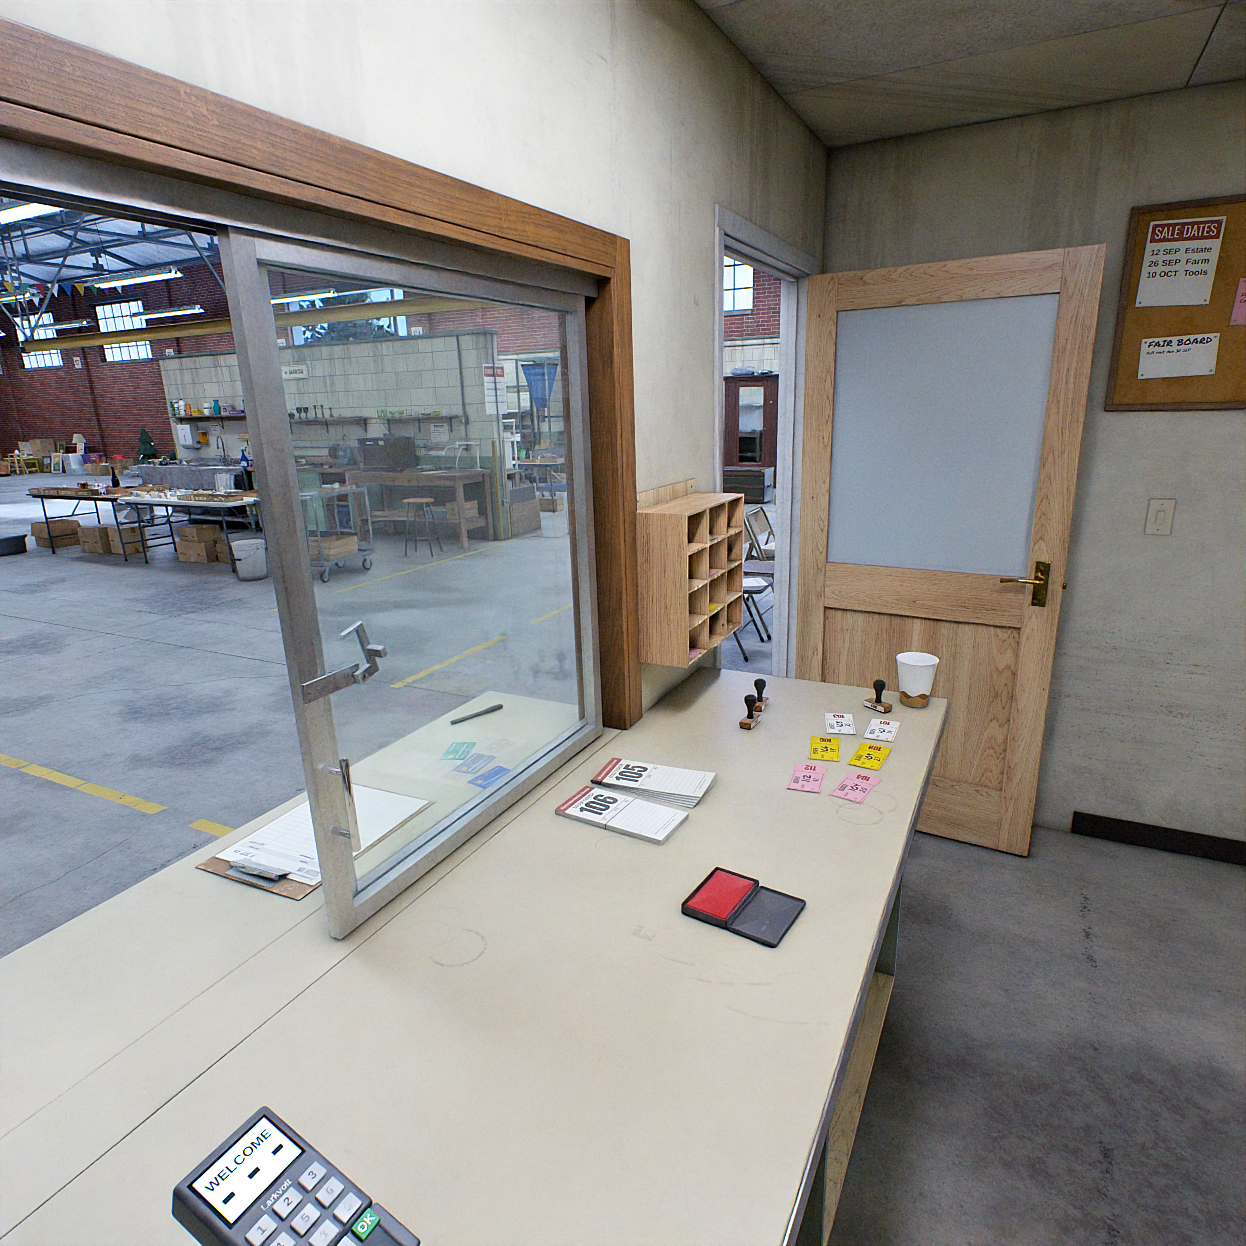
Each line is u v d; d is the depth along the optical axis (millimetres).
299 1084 848
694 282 1834
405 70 982
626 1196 718
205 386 11293
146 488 9116
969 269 2426
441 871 1228
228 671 5089
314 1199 590
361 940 1075
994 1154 1725
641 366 1637
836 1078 838
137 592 7428
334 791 1033
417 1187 733
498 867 1234
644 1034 901
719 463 2072
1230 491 2469
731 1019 919
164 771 3695
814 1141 767
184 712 4415
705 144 1810
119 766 3762
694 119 1744
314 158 860
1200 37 1934
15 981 1017
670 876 1197
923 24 1820
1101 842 2888
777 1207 705
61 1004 975
